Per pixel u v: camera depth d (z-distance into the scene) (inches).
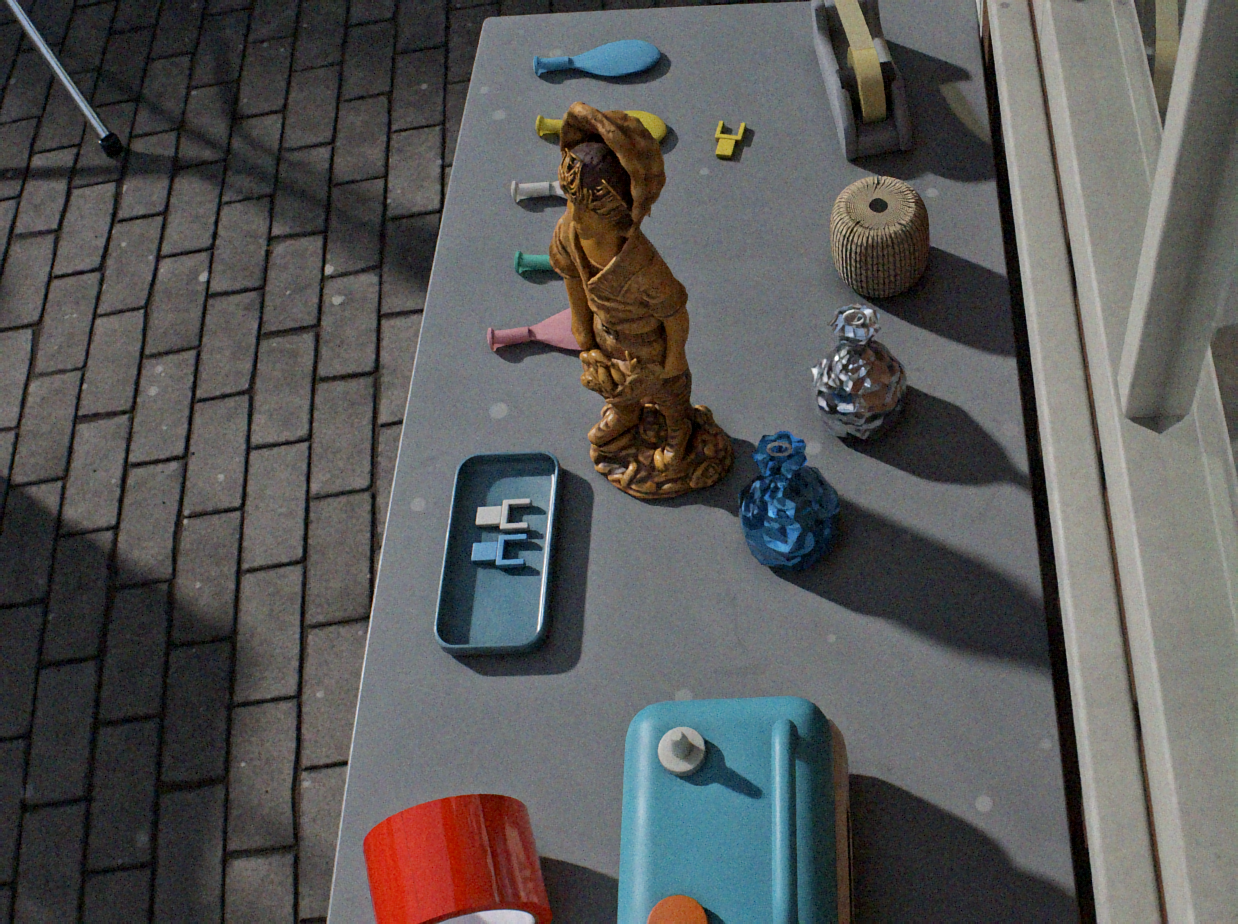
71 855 62.38
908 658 36.54
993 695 35.99
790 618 37.14
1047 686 36.16
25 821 63.18
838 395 39.09
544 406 40.89
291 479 75.26
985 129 47.80
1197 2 18.46
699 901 28.24
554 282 43.60
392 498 38.94
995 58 34.50
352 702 67.83
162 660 68.64
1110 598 25.54
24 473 74.88
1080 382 28.33
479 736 34.94
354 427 77.38
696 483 38.77
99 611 70.09
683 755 29.65
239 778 65.20
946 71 49.44
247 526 73.44
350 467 75.85
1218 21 18.27
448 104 92.45
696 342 42.35
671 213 45.34
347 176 88.55
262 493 74.68
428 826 29.72
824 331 42.68
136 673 68.14
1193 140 20.02
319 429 77.22
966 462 40.08
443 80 93.81
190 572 71.68
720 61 49.56
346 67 94.56
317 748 66.34
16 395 78.02
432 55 95.28
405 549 38.01
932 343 42.50
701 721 30.58
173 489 74.63
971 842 33.72
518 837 30.73
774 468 35.26
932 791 34.46
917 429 40.70
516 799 31.50
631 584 37.60
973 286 43.81
